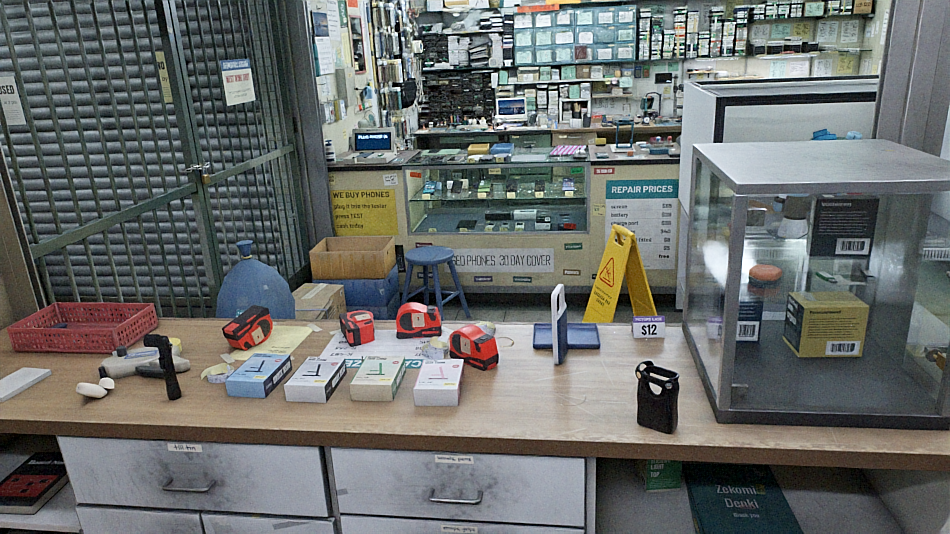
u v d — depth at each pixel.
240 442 1.316
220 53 3.893
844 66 6.442
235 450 1.329
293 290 3.948
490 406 1.334
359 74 5.046
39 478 1.635
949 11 1.337
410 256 3.822
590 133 6.356
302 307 3.170
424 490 1.297
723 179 1.184
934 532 1.242
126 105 4.091
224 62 3.146
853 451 1.140
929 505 1.259
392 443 1.267
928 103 1.385
